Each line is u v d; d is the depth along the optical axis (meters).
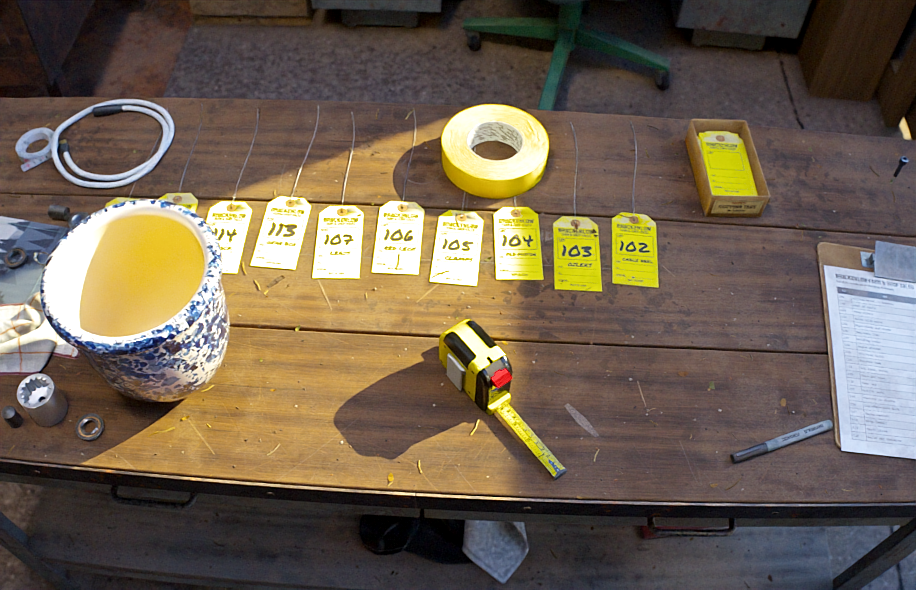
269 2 2.608
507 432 1.003
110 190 1.197
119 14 2.734
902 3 2.269
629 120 1.300
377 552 1.531
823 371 1.058
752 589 1.510
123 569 1.509
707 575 1.525
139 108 1.281
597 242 1.163
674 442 1.000
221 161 1.232
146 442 0.980
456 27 2.712
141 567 1.502
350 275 1.121
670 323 1.094
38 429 0.982
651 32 2.732
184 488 0.979
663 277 1.135
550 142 1.268
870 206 1.220
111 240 0.953
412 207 1.189
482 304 1.103
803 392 1.040
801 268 1.150
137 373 0.889
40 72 2.085
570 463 0.982
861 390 1.039
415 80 2.563
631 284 1.125
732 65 2.656
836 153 1.279
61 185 1.201
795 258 1.160
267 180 1.212
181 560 1.514
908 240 1.186
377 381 1.036
